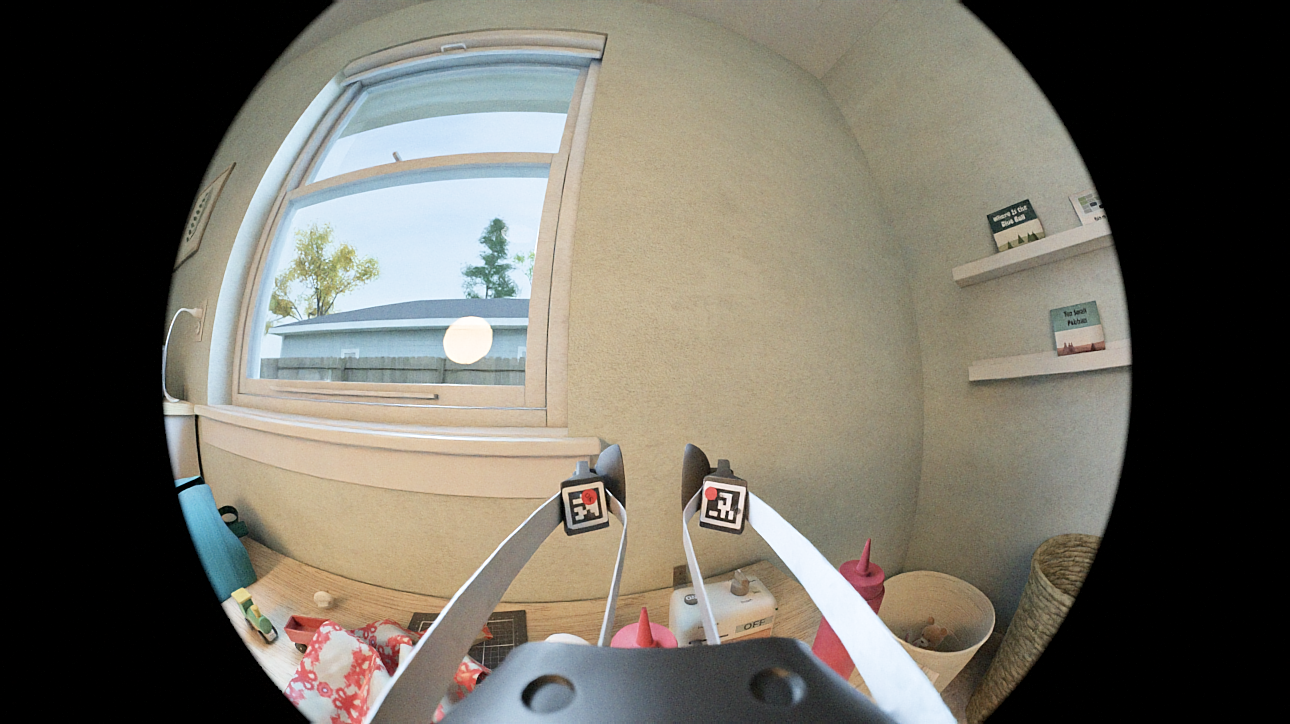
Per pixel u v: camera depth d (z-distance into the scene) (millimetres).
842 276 584
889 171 700
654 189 451
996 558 310
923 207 608
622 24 499
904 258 737
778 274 512
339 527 245
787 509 474
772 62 709
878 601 133
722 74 576
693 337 443
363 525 263
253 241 211
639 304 423
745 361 468
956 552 458
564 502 98
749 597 249
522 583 332
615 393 401
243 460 164
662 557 398
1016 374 332
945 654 190
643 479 401
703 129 508
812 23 526
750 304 483
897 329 659
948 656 182
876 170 758
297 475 225
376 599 213
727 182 503
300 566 175
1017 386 361
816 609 271
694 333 444
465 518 321
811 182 601
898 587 522
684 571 387
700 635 216
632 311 419
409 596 251
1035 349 300
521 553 64
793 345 505
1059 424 212
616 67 465
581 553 364
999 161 265
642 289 426
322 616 124
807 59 745
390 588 259
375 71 290
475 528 324
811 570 50
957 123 345
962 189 438
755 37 695
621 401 403
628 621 297
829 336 543
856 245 629
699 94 526
